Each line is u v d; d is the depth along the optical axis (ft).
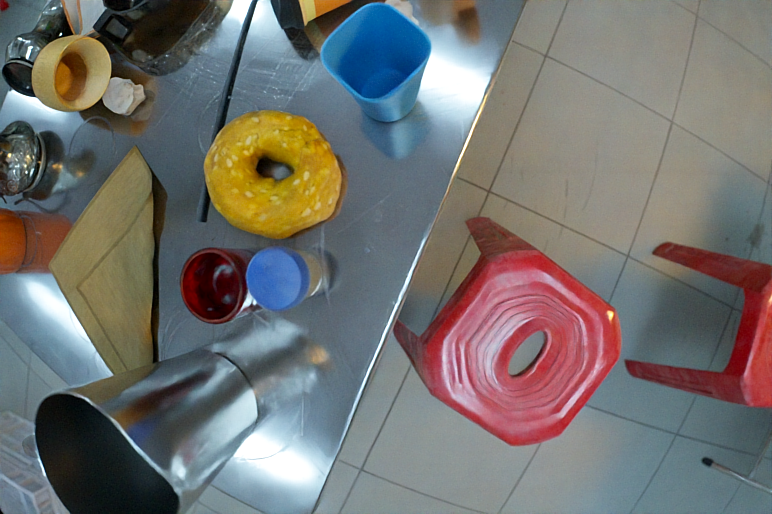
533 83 3.827
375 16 1.027
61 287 1.245
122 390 0.733
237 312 1.073
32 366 3.595
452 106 1.296
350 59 1.123
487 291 2.236
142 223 1.236
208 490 3.535
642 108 3.816
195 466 0.773
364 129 1.291
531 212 3.743
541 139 3.789
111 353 1.232
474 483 3.567
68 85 1.237
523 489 3.559
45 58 1.013
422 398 3.628
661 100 3.823
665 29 3.881
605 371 2.202
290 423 1.227
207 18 1.321
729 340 3.657
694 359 3.646
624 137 3.794
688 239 3.729
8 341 3.613
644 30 3.876
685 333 3.665
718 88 3.841
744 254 3.719
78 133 1.292
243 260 1.134
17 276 1.251
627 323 3.675
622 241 3.727
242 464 1.214
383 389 3.633
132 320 1.227
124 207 1.268
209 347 1.242
